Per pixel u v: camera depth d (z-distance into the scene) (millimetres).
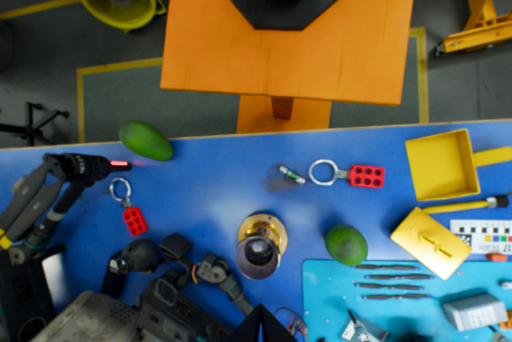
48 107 1328
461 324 305
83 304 196
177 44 346
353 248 275
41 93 1334
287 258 367
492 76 969
